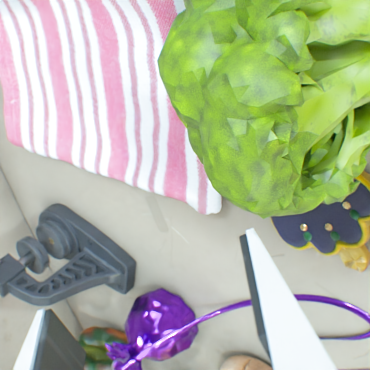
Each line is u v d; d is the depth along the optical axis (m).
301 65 0.209
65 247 0.572
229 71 0.204
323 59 0.242
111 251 0.551
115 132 0.459
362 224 0.362
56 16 0.434
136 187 0.498
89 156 0.485
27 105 0.511
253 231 0.129
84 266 0.561
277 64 0.203
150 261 0.539
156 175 0.439
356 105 0.240
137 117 0.436
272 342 0.100
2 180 0.628
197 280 0.510
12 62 0.492
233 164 0.214
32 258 0.561
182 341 0.523
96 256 0.567
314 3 0.213
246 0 0.213
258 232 0.436
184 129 0.403
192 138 0.259
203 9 0.223
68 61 0.453
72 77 0.460
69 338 0.142
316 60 0.243
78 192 0.557
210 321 0.529
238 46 0.213
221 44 0.217
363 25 0.218
